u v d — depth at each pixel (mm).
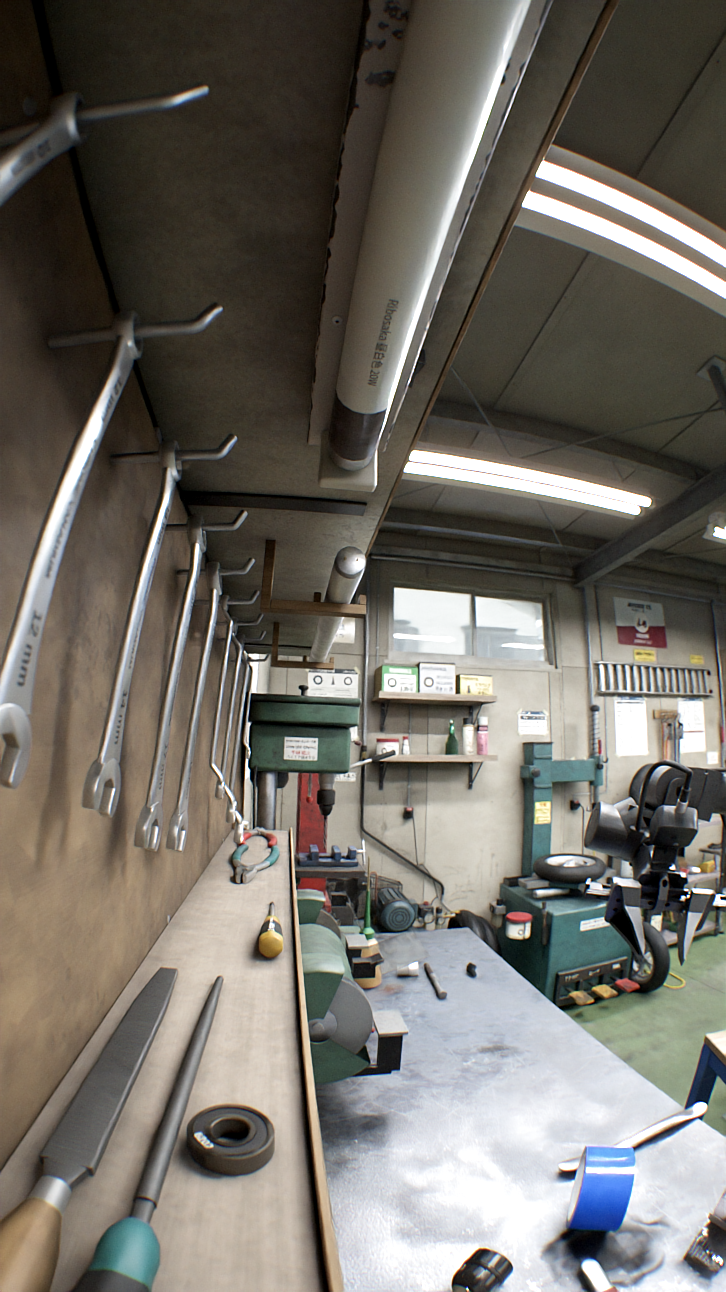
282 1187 103
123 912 259
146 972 270
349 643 2806
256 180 148
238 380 290
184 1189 94
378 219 128
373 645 2823
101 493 214
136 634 206
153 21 62
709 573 2963
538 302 1209
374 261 146
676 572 3253
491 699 2602
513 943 2230
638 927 371
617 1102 400
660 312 1127
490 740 2808
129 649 200
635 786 2678
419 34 57
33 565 115
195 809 513
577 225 696
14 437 130
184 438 353
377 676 2683
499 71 66
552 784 2804
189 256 188
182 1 56
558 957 1878
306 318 237
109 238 168
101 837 233
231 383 292
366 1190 307
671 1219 179
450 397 1727
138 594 203
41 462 152
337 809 2608
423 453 1635
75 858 198
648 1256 145
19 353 120
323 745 1050
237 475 412
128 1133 118
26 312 116
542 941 1909
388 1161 355
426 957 978
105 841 239
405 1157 361
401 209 120
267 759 1028
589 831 523
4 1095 97
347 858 1042
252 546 570
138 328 140
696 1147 267
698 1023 1423
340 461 288
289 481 423
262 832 831
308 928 704
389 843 2607
